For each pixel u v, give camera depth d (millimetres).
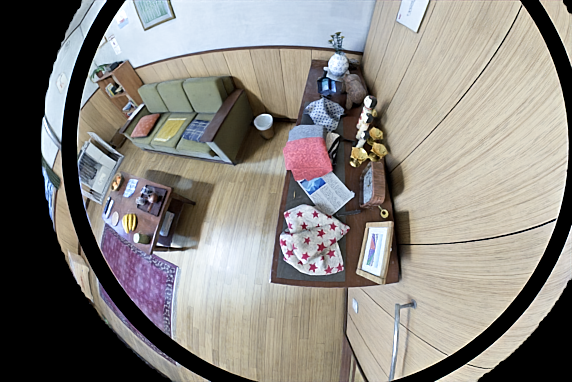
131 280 589
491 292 115
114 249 685
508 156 165
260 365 490
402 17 512
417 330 230
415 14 416
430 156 395
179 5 738
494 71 184
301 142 612
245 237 1198
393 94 660
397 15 568
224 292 873
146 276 707
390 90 693
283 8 925
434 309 221
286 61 1334
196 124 1330
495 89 188
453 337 123
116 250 694
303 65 1370
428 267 306
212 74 1416
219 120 1226
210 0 784
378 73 859
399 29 567
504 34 138
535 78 101
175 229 1101
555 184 71
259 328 734
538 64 89
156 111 1426
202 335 554
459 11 232
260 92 1660
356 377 451
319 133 652
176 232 1087
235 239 1173
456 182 287
